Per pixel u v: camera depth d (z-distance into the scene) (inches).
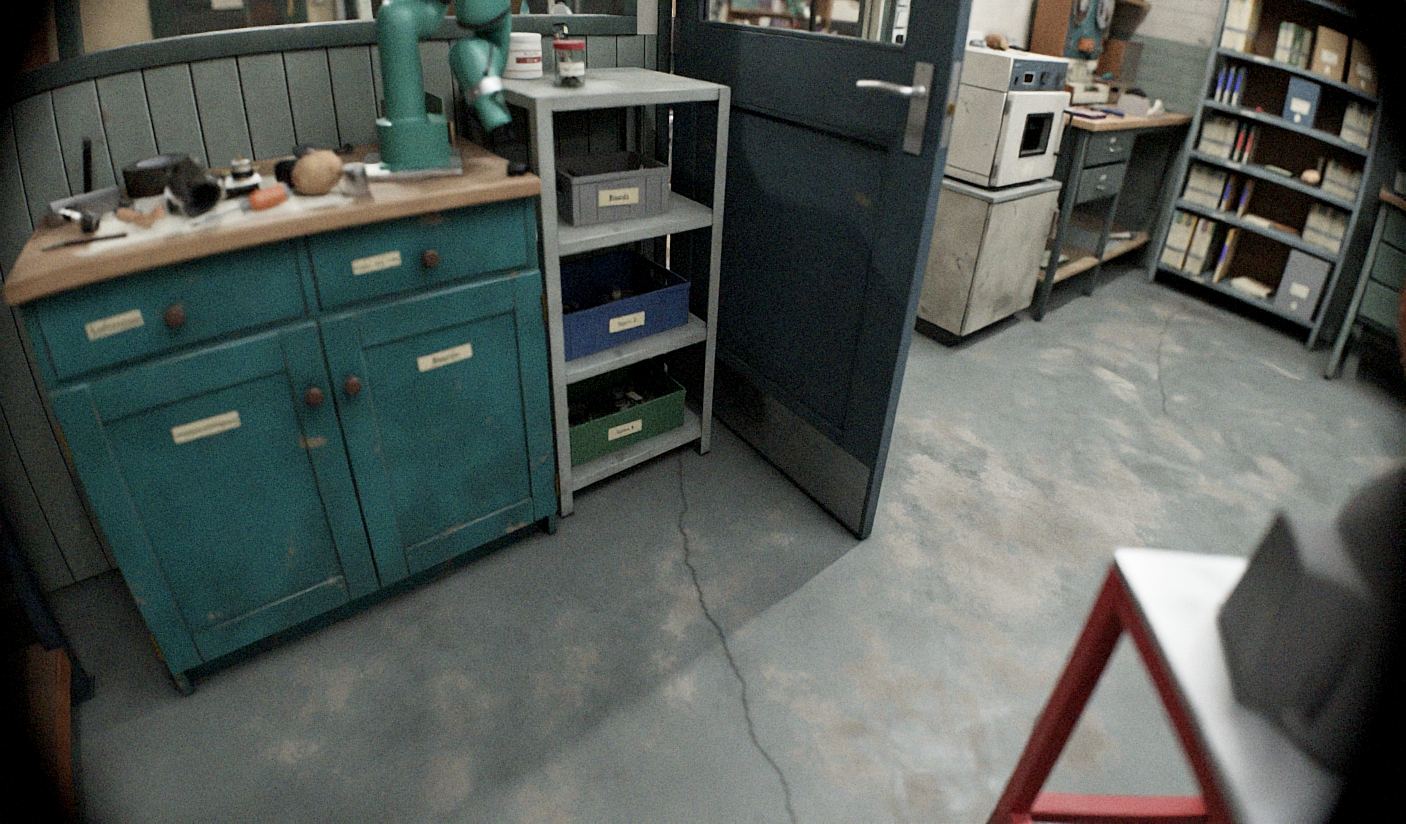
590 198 60.64
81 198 42.48
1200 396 98.60
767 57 63.47
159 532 42.32
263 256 41.11
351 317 45.70
